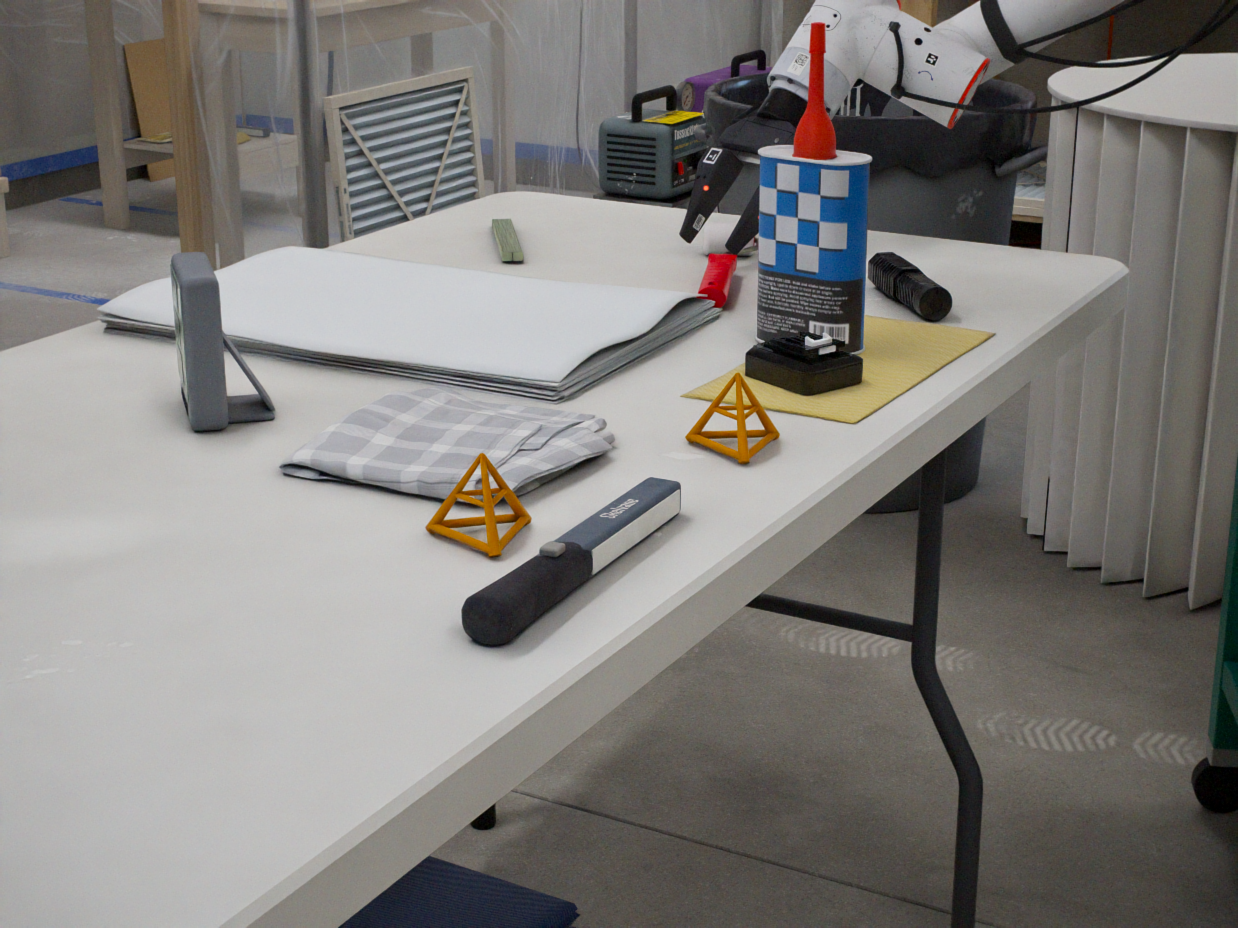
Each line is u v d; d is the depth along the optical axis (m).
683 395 1.585
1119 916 2.232
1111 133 2.963
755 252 2.062
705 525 1.314
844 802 2.476
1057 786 2.516
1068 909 2.245
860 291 1.676
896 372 1.644
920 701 2.745
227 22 3.909
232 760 1.002
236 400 1.558
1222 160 2.885
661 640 1.187
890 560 3.235
